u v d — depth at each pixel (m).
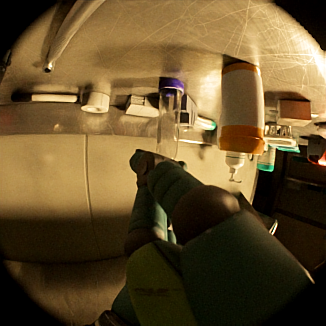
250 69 0.078
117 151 0.284
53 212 0.219
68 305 0.116
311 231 1.027
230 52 0.072
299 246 1.142
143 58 0.095
